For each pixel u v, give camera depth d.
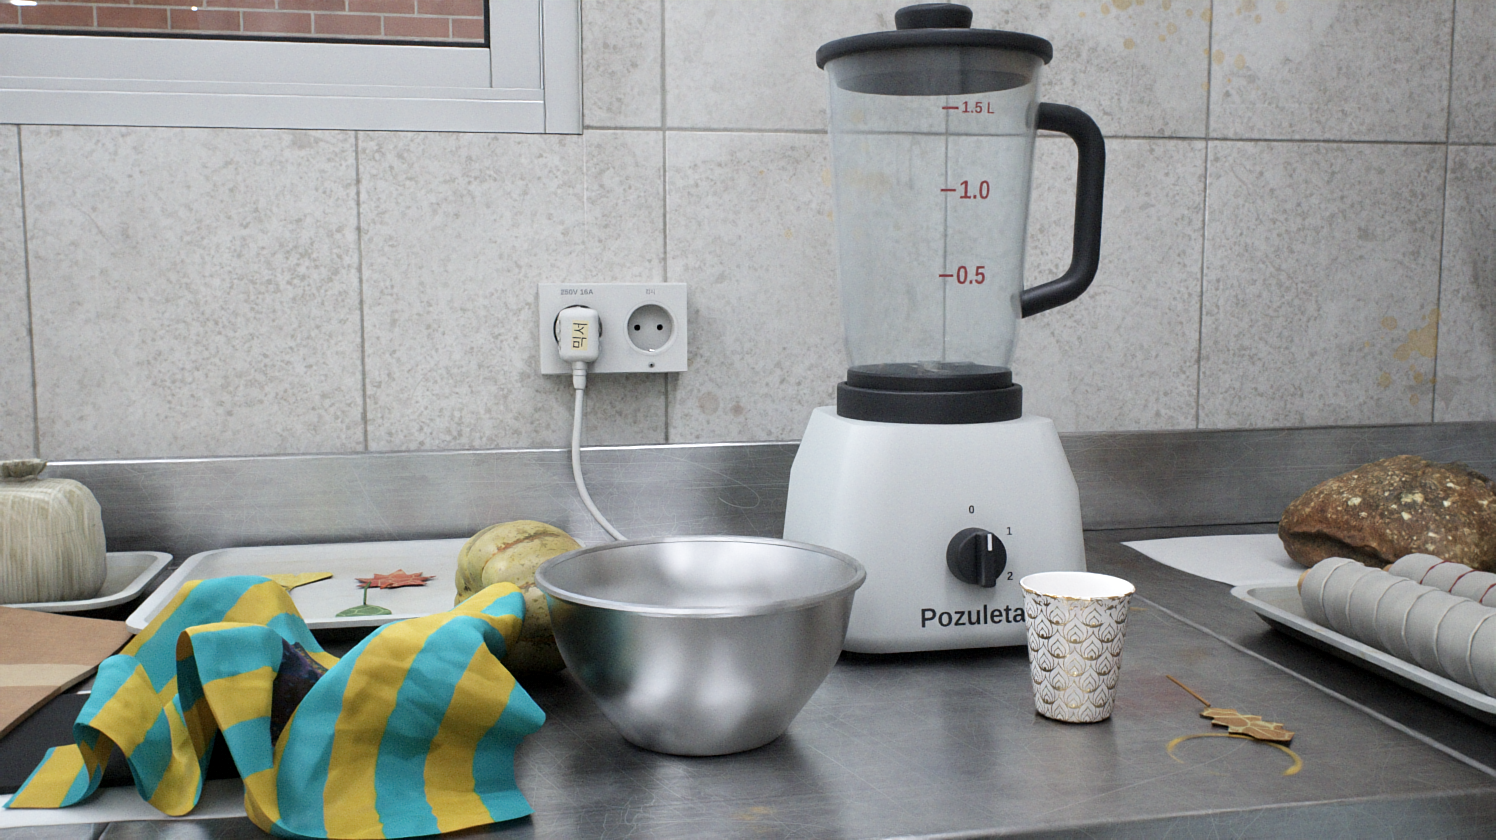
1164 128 1.216
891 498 0.799
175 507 1.065
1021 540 0.815
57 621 0.855
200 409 1.078
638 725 0.647
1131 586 0.707
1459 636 0.730
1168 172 1.221
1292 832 0.598
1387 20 1.248
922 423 0.822
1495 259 1.297
